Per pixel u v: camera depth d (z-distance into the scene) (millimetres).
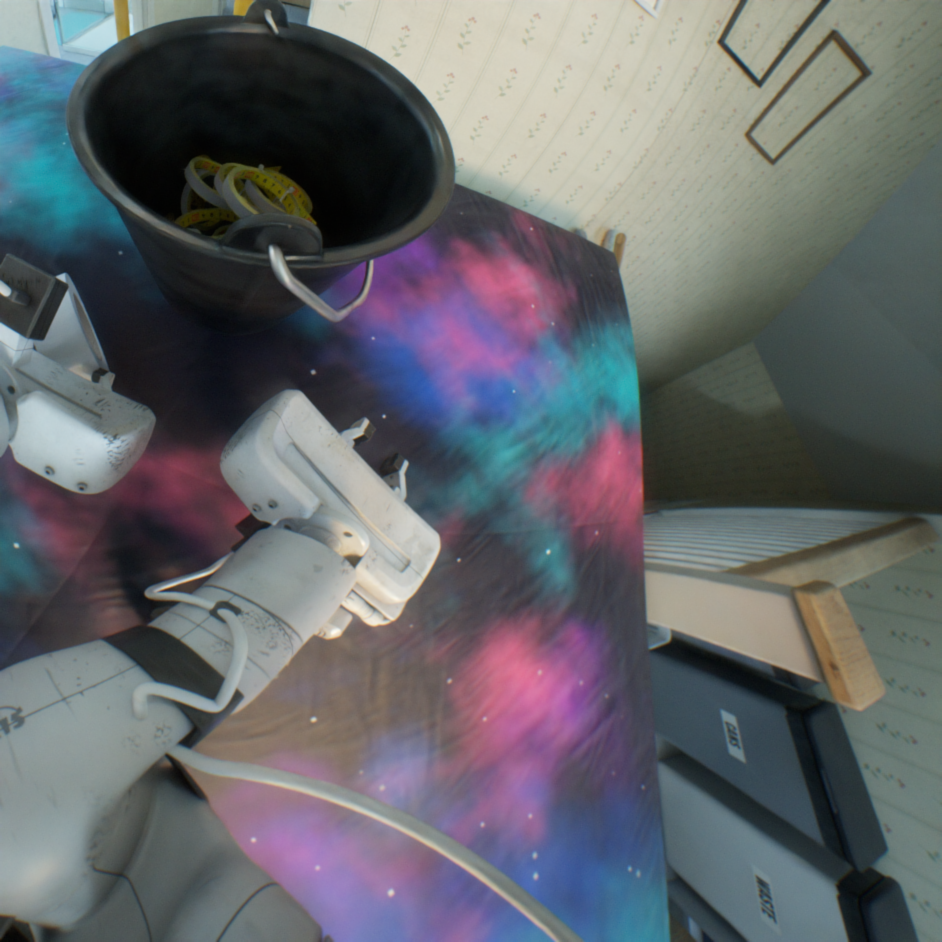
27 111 669
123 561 190
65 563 179
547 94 526
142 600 157
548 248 453
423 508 212
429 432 279
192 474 266
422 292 414
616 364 256
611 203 540
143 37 333
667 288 480
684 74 252
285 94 408
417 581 87
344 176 382
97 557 190
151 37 338
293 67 386
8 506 215
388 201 287
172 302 358
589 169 546
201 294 260
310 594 77
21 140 605
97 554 193
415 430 284
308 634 57
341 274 222
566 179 600
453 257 453
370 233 292
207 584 97
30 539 192
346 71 349
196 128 434
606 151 494
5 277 194
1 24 1049
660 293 511
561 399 258
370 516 138
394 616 70
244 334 377
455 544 163
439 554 160
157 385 334
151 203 423
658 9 241
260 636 55
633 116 404
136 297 409
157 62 354
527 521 146
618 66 382
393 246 162
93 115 263
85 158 203
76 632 113
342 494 151
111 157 302
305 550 105
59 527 209
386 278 433
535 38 478
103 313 391
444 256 455
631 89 381
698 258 345
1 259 430
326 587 81
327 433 191
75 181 540
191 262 210
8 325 178
